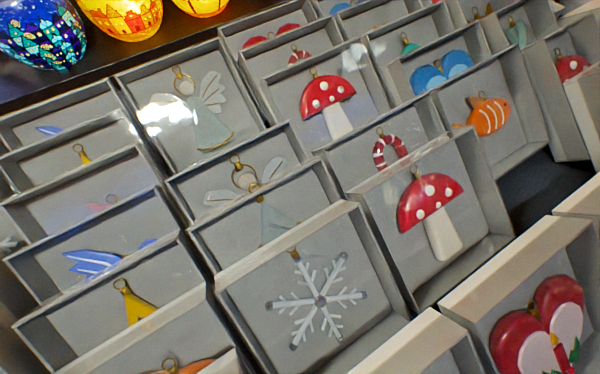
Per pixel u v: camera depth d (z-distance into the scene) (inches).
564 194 12.66
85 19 17.76
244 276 7.29
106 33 17.64
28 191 8.70
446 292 9.67
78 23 15.19
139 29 16.06
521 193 12.74
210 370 6.92
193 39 17.65
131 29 15.83
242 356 7.43
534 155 13.76
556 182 12.98
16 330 6.83
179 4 17.15
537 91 12.66
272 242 8.57
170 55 11.89
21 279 7.80
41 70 15.97
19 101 15.07
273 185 8.65
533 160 13.61
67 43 14.81
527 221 12.06
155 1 15.87
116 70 16.55
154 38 17.27
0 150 10.53
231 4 19.02
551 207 12.36
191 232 7.97
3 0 14.93
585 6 13.97
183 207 9.02
